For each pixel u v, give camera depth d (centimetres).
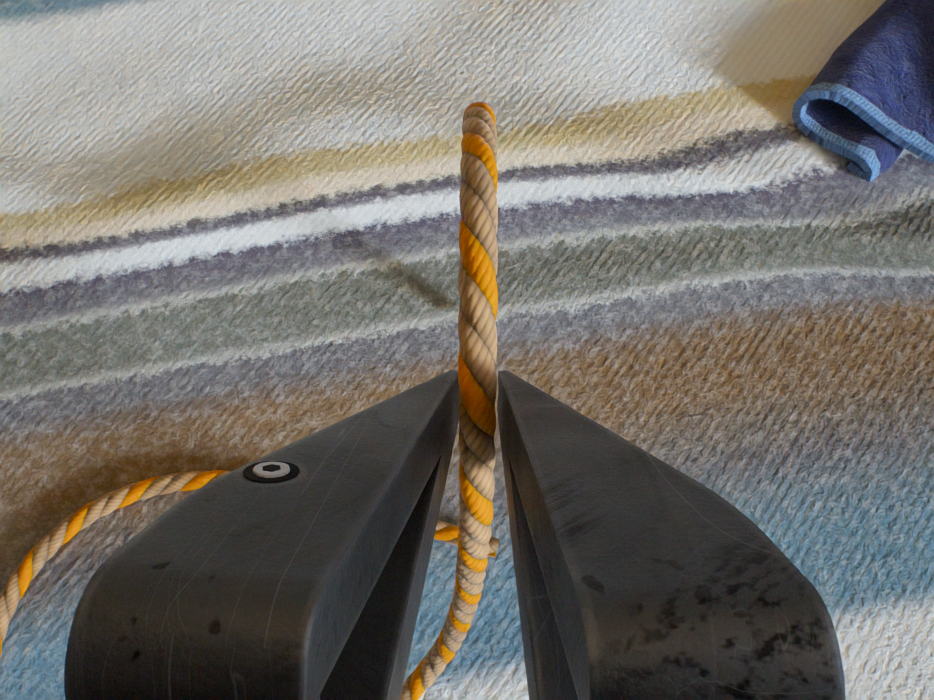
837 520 25.4
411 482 9.7
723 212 29.5
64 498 26.2
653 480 8.4
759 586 6.3
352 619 7.3
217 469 26.4
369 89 31.9
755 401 26.9
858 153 29.1
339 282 28.8
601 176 30.2
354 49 32.6
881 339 27.6
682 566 6.6
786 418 26.6
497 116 31.3
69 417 27.2
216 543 6.9
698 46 32.2
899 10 30.4
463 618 18.0
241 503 7.7
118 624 6.1
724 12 32.8
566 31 32.7
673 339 27.7
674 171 30.2
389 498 8.5
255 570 6.5
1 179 30.8
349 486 8.3
